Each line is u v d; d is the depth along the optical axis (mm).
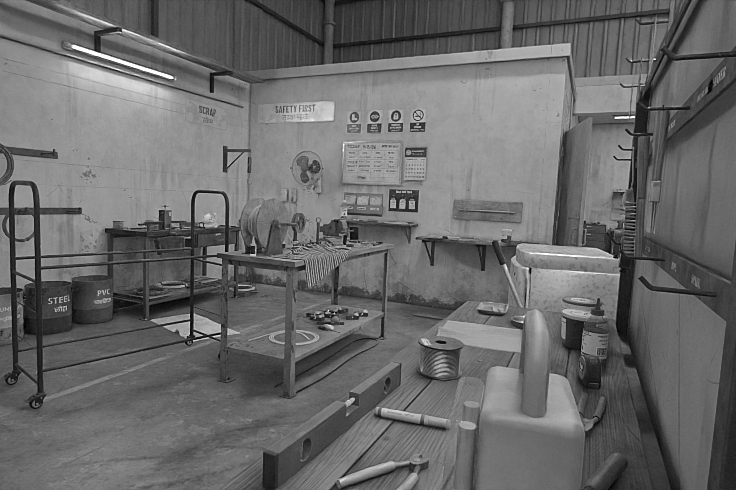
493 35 7579
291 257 3005
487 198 5355
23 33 3974
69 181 4421
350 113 5987
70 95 4368
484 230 5392
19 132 4005
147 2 5330
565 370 1211
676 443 810
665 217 1132
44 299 3981
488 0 7554
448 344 1133
